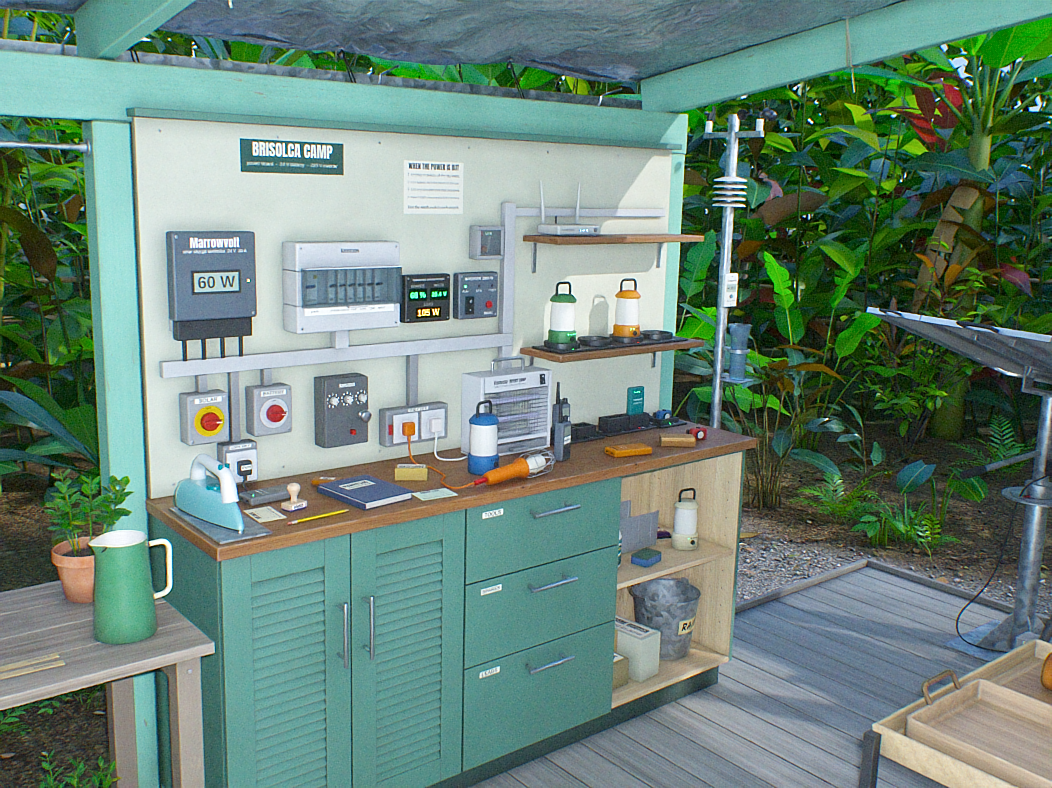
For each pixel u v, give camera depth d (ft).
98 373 8.495
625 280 11.391
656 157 11.804
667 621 11.681
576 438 11.117
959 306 23.581
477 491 9.180
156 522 8.682
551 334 10.848
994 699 6.361
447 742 9.377
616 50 9.967
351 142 9.357
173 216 8.455
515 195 10.624
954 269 25.333
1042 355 11.900
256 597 7.955
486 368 10.752
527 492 9.429
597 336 11.401
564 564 9.947
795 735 10.962
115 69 8.052
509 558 9.488
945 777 5.578
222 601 7.747
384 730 8.925
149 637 6.850
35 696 6.131
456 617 9.204
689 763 10.364
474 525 9.162
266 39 9.362
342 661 8.512
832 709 11.526
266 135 8.842
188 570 8.210
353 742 8.715
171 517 8.284
